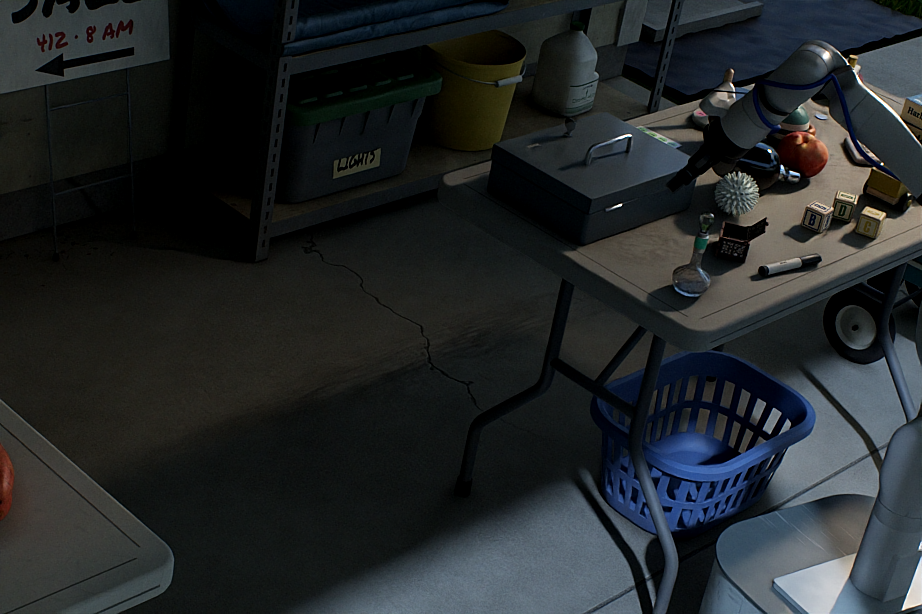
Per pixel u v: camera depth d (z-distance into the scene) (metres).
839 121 2.782
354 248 4.452
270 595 3.272
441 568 3.419
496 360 4.103
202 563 3.319
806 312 4.540
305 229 4.496
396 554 3.434
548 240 3.030
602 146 3.101
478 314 4.269
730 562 3.077
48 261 4.163
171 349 3.925
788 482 3.862
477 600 3.354
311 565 3.365
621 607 3.405
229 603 3.235
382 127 4.453
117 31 4.104
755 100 2.824
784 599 3.011
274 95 4.090
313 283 4.271
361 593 3.318
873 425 4.121
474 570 3.430
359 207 4.492
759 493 3.735
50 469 2.271
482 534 3.531
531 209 3.085
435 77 4.497
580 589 3.432
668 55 5.159
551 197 3.044
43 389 3.717
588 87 5.100
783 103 2.809
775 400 3.783
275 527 3.446
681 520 3.670
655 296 2.921
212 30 4.194
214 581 3.281
